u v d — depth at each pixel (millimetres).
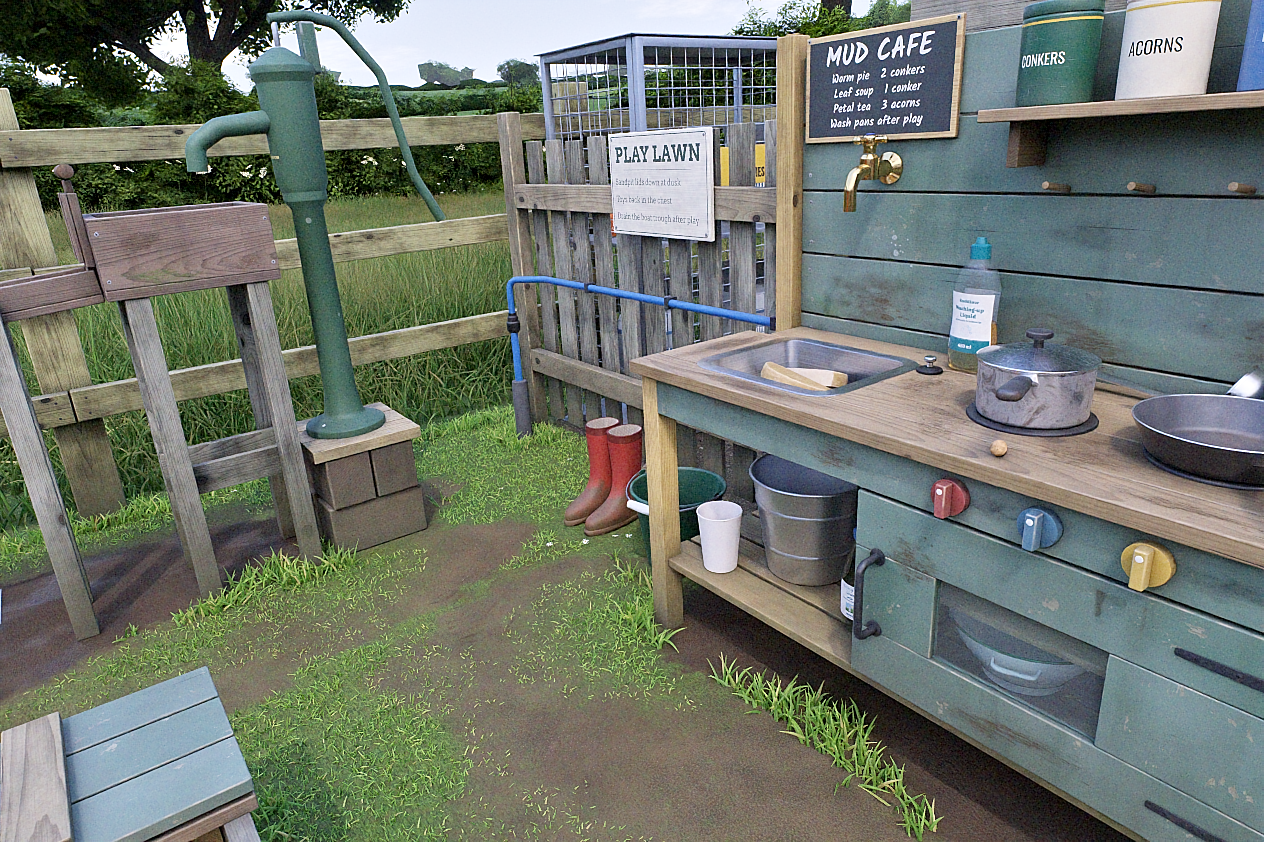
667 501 1574
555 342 2737
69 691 1586
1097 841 1124
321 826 1228
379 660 1624
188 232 1675
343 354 2027
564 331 2668
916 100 1344
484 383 3505
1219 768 838
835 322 1610
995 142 1265
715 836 1169
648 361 1486
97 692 1577
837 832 1164
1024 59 1104
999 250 1302
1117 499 849
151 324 1678
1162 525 809
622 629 1673
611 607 1760
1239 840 839
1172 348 1133
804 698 1442
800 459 1230
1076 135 1167
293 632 1739
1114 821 962
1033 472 925
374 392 3175
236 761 940
